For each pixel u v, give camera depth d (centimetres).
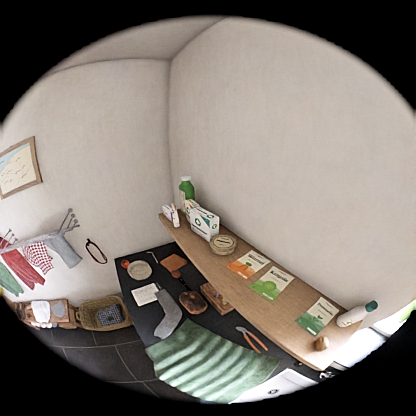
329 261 26.2
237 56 21.7
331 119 17.0
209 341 47.3
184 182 61.0
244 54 19.7
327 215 25.3
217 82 34.0
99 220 84.8
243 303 29.0
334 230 24.4
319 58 8.5
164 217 67.2
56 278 74.1
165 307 69.1
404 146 7.5
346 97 11.7
